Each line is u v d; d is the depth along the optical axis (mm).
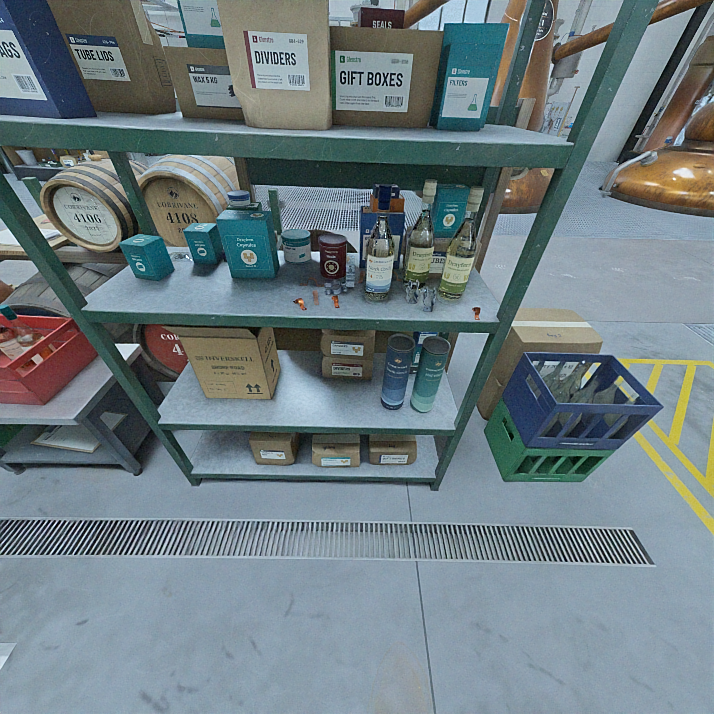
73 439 1472
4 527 1311
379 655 1044
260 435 1316
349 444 1386
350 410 1208
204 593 1156
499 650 1064
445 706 965
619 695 998
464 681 1006
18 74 554
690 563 1286
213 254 1020
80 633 1068
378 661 1033
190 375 1328
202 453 1462
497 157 577
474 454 1636
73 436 1485
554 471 1564
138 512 1366
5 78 560
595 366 2213
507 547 1304
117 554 1245
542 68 4590
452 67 641
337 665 1023
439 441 1690
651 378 2134
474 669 1027
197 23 675
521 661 1046
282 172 1059
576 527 1374
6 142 569
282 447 1321
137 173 1496
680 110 7590
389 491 1469
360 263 1043
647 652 1076
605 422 1260
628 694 1000
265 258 933
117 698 960
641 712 973
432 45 644
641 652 1076
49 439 1469
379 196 712
